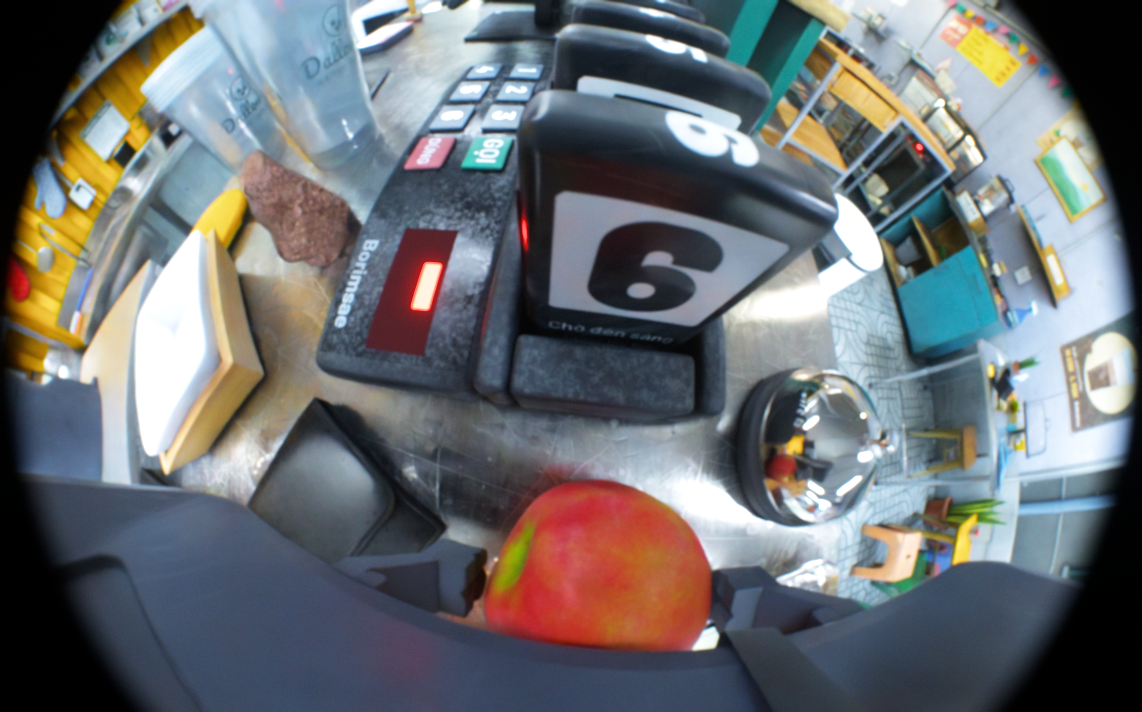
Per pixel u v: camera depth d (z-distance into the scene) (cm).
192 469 9.0
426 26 25.8
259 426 10.8
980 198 56.6
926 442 114.6
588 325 8.2
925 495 103.6
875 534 86.8
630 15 5.2
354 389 12.1
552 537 6.4
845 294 135.1
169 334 8.7
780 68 14.7
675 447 12.7
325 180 15.5
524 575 6.1
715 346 9.0
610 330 8.4
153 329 7.5
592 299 6.7
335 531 9.2
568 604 5.1
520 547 8.2
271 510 8.6
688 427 13.0
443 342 10.3
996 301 57.4
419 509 10.5
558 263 5.4
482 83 15.0
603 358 8.5
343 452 10.1
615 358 8.6
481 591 7.3
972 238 70.4
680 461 12.6
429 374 10.0
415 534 10.2
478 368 8.2
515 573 7.3
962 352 100.0
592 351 8.6
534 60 21.7
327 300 13.1
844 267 70.8
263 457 10.4
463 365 10.1
